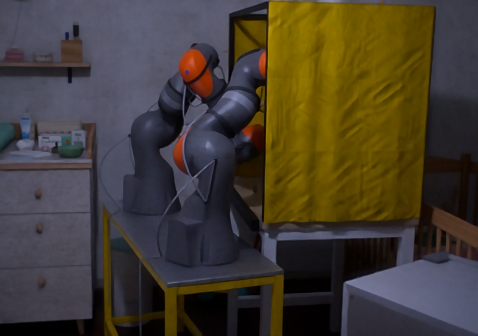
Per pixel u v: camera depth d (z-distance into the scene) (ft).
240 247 7.989
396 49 7.724
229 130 7.584
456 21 12.855
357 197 7.973
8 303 10.511
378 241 10.973
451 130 13.099
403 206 8.097
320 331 11.336
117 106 12.689
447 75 13.228
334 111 7.722
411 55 7.777
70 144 11.462
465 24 12.528
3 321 10.544
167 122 9.472
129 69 12.616
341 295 11.049
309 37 7.537
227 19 12.800
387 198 8.002
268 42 7.462
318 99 7.699
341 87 7.685
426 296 5.337
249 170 10.640
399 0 13.372
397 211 8.069
